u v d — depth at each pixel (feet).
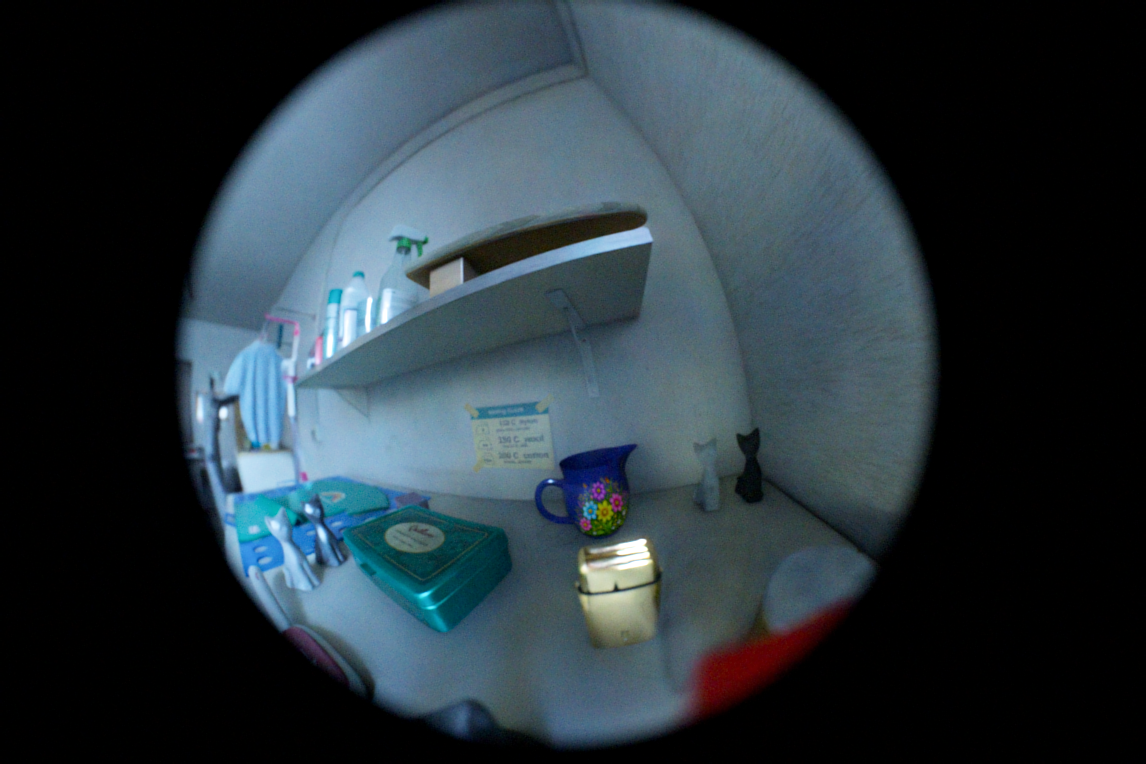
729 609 0.322
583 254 0.698
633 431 1.415
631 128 1.562
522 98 2.068
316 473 2.810
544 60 1.843
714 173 0.862
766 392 0.989
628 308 1.274
